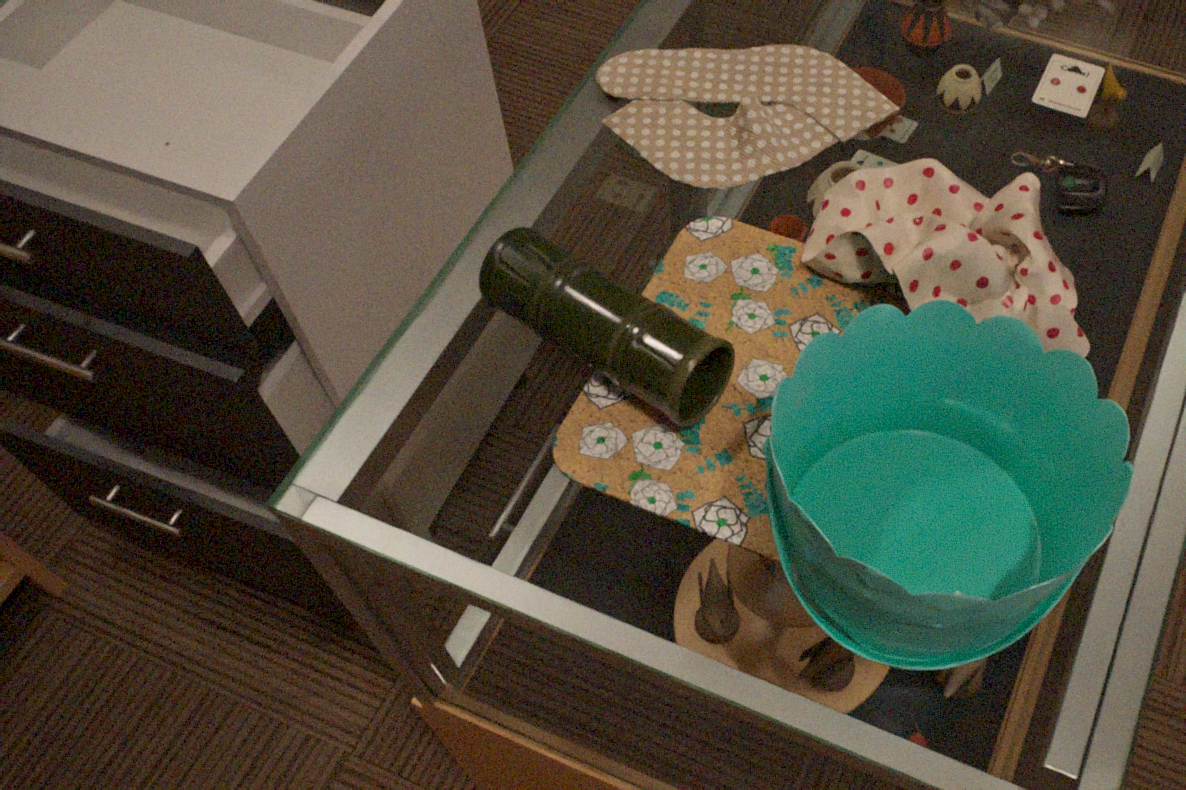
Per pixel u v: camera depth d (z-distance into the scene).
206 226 1.148
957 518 0.676
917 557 0.663
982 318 0.708
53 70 1.263
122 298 1.086
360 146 1.142
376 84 1.132
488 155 1.414
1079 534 0.607
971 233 0.680
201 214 1.156
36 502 1.753
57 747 1.558
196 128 1.030
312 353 1.194
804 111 0.856
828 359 0.616
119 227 0.973
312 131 1.059
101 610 1.663
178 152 1.015
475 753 1.154
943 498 0.682
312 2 1.221
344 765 1.551
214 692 1.602
